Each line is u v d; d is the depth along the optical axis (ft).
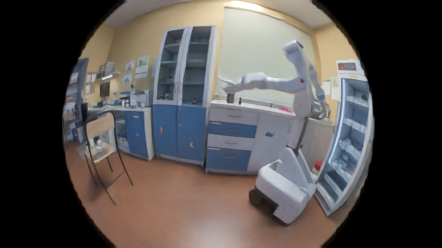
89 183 1.742
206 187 3.924
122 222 1.426
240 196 3.590
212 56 3.911
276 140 4.143
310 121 3.787
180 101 4.318
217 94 5.493
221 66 5.174
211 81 4.804
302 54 1.611
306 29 3.818
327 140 4.047
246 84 2.369
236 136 4.158
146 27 4.339
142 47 4.833
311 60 4.569
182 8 4.004
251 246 1.629
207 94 4.216
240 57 4.994
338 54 2.387
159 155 5.270
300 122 2.507
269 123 3.978
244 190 3.893
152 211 2.374
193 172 4.682
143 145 4.475
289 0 1.942
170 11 4.031
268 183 2.698
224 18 4.297
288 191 2.209
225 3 3.875
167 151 4.940
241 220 2.581
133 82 5.491
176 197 3.211
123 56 4.907
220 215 2.762
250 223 2.446
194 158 4.960
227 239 1.925
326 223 1.293
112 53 4.692
